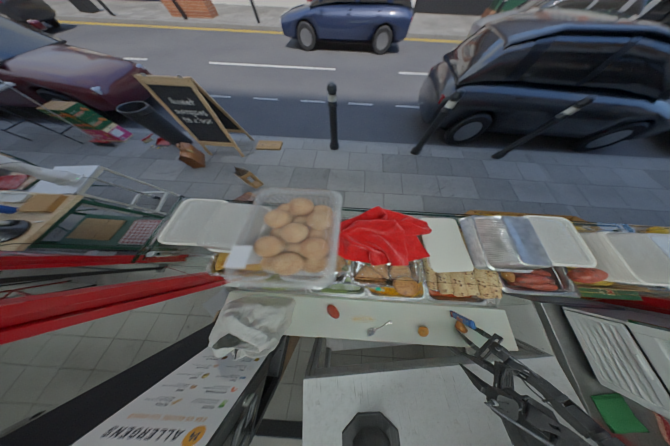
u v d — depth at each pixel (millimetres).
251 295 665
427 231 345
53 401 1084
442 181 2139
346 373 537
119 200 1883
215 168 2166
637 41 1453
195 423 318
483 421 483
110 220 1540
